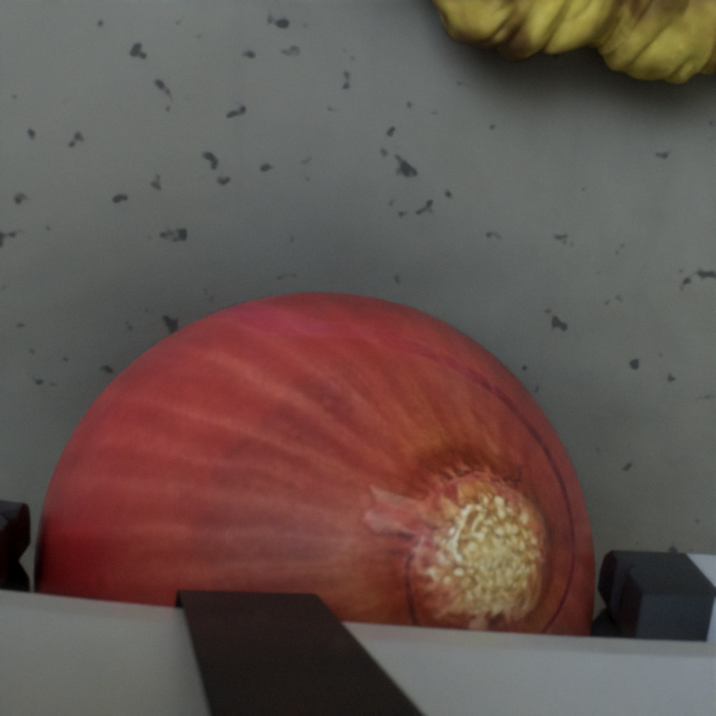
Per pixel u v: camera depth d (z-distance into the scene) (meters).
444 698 0.072
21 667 0.070
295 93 0.155
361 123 0.158
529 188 0.166
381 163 0.161
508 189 0.165
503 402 0.123
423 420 0.112
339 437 0.110
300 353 0.120
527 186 0.166
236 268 0.165
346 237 0.165
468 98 0.158
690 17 0.136
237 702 0.056
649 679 0.077
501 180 0.165
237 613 0.078
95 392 0.171
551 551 0.111
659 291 0.176
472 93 0.158
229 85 0.153
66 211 0.158
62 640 0.075
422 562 0.103
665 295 0.177
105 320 0.166
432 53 0.155
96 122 0.153
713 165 0.168
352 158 0.160
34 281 0.162
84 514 0.120
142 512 0.114
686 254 0.174
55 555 0.123
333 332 0.123
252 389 0.117
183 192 0.159
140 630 0.078
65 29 0.147
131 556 0.113
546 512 0.113
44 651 0.073
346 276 0.168
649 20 0.135
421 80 0.156
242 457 0.111
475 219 0.167
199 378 0.121
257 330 0.126
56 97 0.150
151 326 0.167
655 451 0.190
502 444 0.114
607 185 0.167
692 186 0.169
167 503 0.113
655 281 0.175
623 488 0.192
